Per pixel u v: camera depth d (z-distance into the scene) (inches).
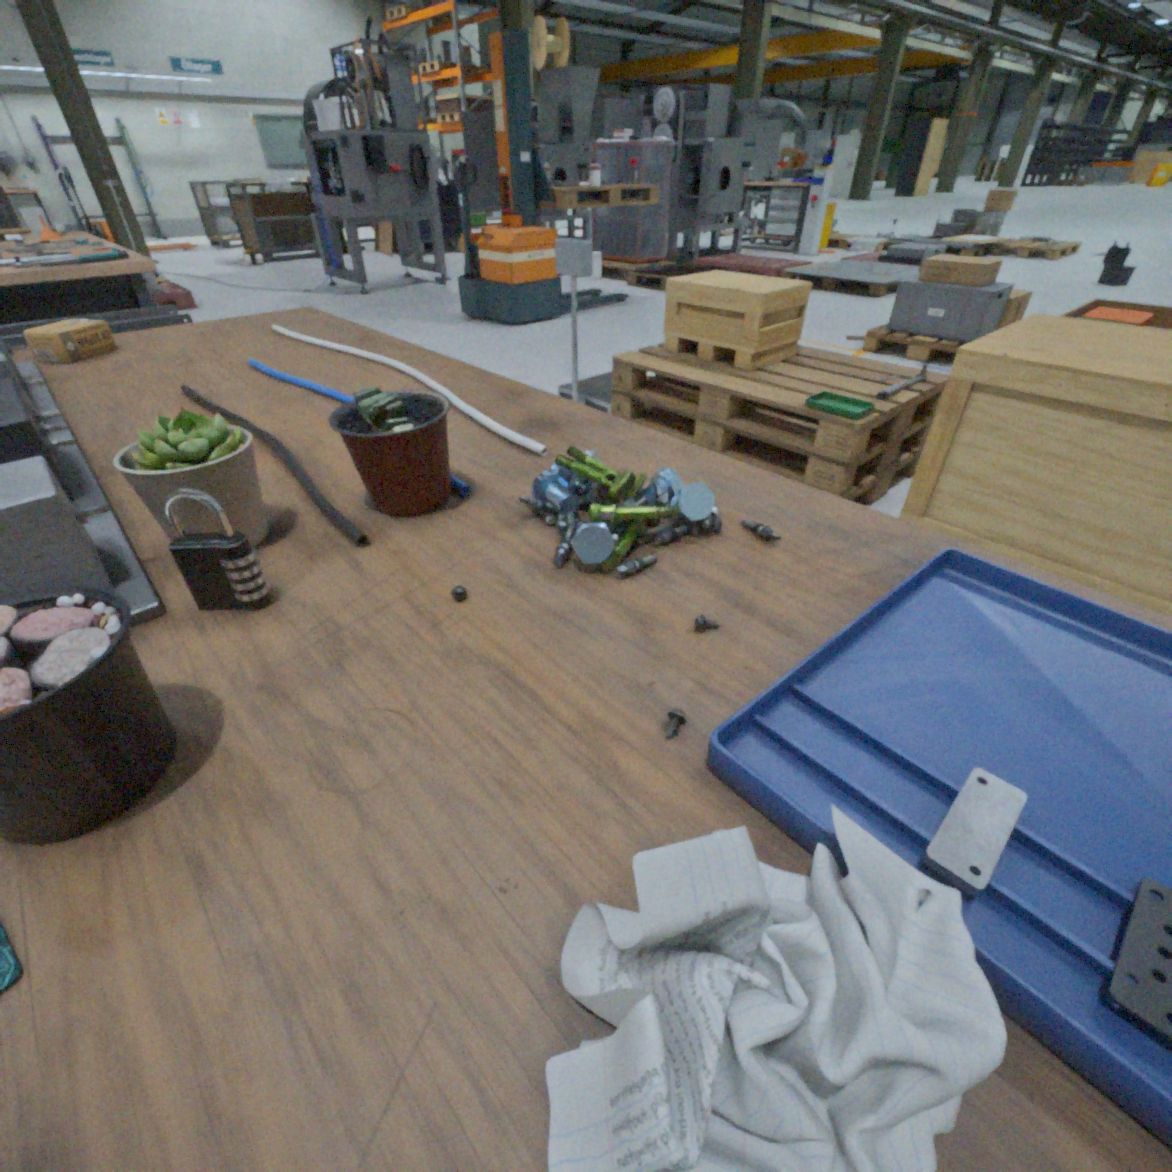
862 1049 6.48
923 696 12.92
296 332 42.58
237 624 15.42
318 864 10.09
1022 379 64.27
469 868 10.01
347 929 9.23
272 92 469.37
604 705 13.00
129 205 326.90
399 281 281.88
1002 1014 8.23
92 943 9.10
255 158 481.77
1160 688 13.05
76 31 391.31
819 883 8.61
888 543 18.38
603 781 11.40
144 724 10.99
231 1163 7.07
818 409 81.38
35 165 404.44
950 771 11.33
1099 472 63.10
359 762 11.81
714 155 278.52
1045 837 10.21
